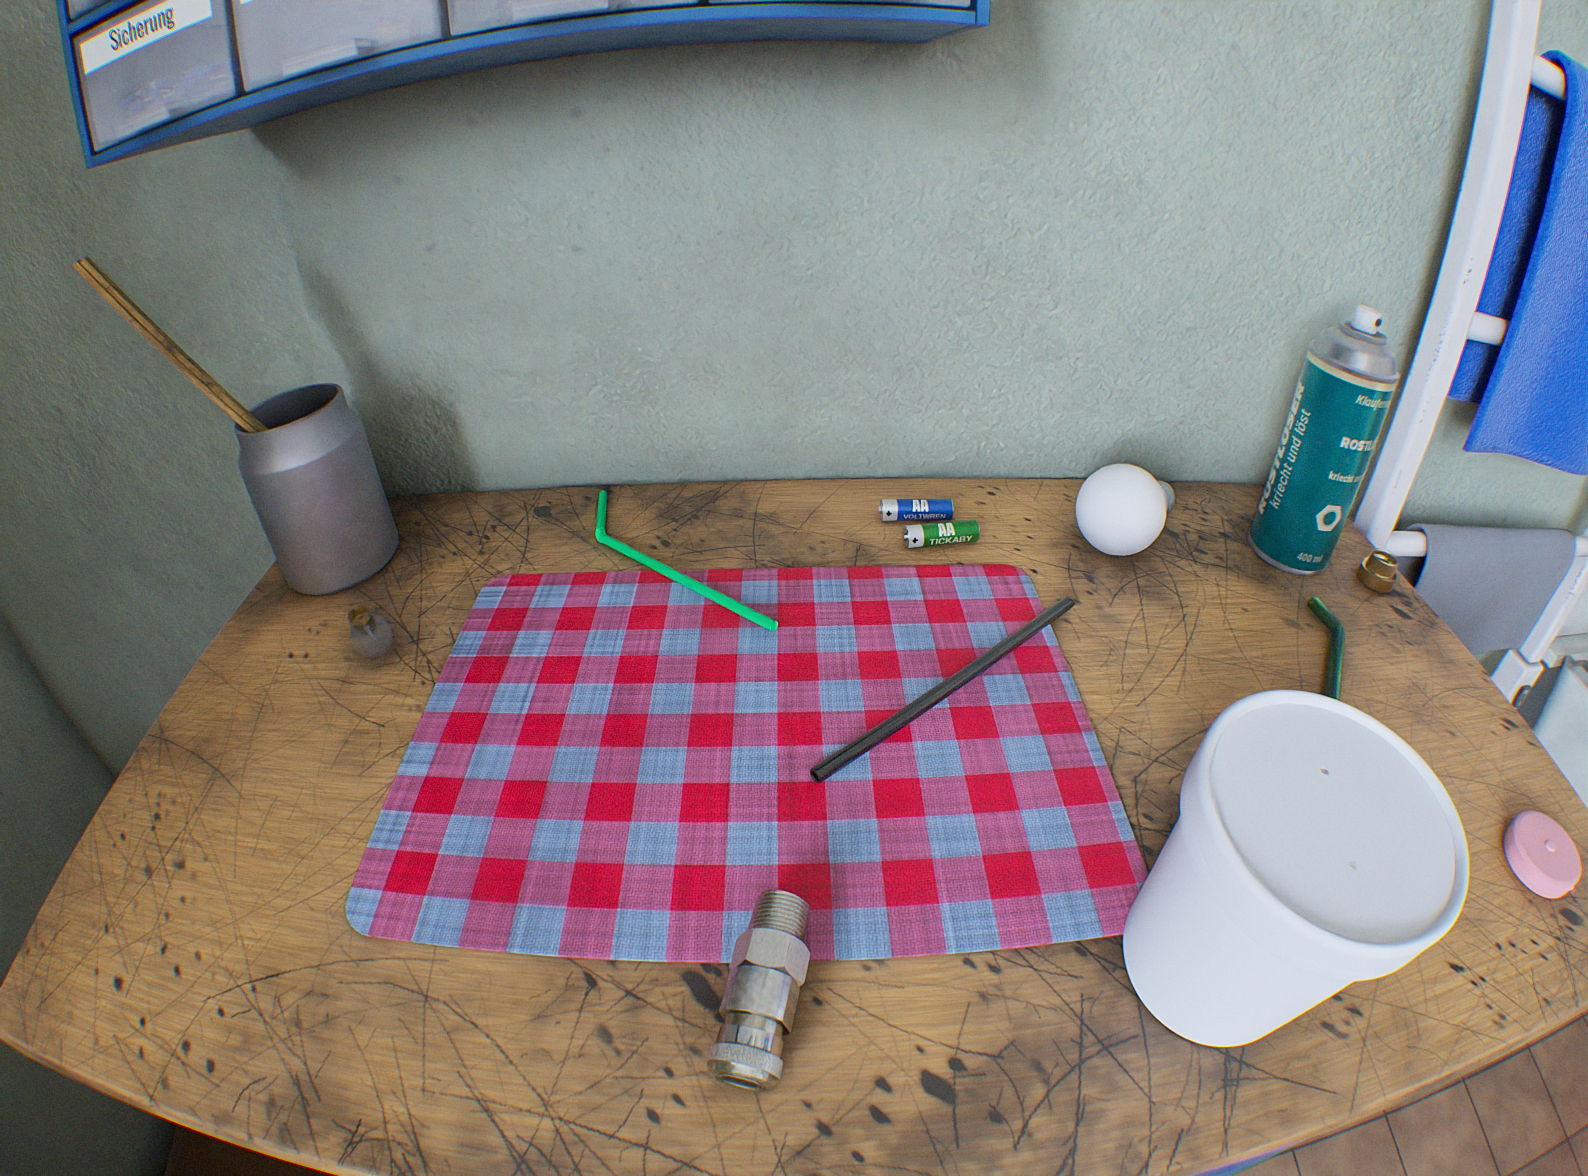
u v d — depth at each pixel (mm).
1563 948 212
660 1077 221
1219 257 444
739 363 497
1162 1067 215
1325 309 462
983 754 335
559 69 371
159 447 503
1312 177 402
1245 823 186
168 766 316
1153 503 429
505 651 393
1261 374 498
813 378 505
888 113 396
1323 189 406
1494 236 342
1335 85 359
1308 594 432
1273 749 207
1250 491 540
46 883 634
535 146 399
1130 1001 237
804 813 311
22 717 636
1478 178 327
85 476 511
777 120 398
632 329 478
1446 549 502
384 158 392
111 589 594
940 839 299
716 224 437
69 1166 517
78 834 710
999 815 308
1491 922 233
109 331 433
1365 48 339
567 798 316
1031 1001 241
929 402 517
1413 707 345
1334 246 431
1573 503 566
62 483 512
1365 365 359
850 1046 231
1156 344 487
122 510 538
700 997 246
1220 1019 203
